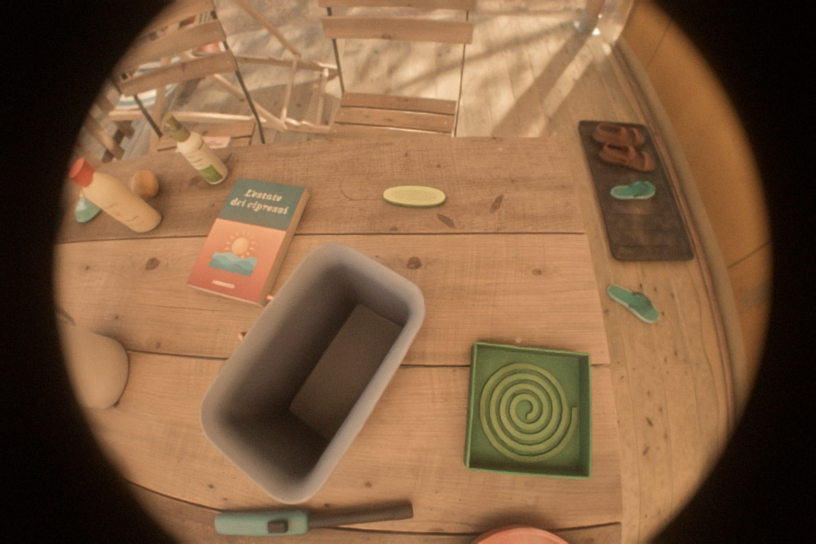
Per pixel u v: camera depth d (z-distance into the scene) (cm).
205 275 43.2
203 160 46.7
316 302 32.8
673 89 131.6
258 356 28.6
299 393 38.5
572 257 43.9
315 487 23.1
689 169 127.2
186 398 39.0
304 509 33.8
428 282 43.5
